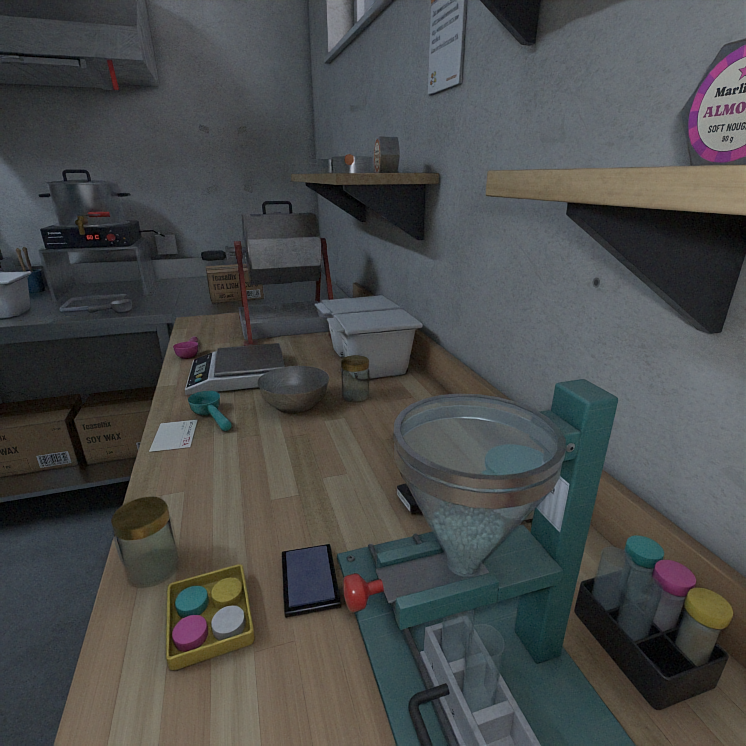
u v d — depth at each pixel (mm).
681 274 420
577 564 418
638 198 271
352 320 1108
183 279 2217
